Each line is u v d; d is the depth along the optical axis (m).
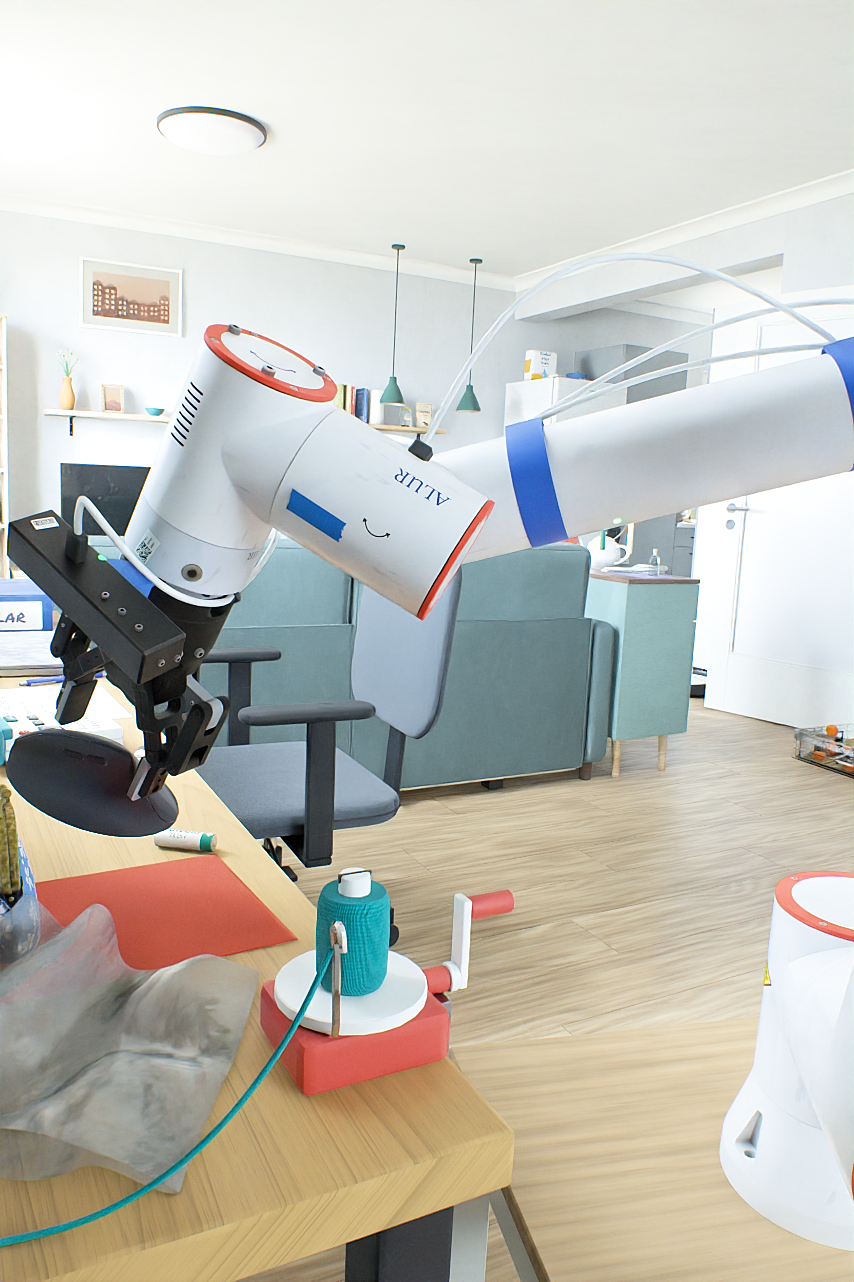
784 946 0.624
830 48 3.064
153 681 0.597
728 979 2.043
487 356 6.731
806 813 3.198
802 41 3.031
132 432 5.674
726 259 4.955
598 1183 0.648
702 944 2.205
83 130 4.129
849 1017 0.500
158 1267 0.353
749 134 3.844
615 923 2.299
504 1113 0.721
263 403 0.491
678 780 3.523
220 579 0.550
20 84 3.645
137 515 0.544
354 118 3.894
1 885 0.532
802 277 4.521
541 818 3.038
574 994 1.957
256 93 3.676
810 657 4.377
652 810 3.165
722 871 2.656
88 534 5.432
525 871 2.600
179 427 0.511
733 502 4.602
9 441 5.361
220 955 0.577
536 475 0.581
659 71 3.319
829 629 4.299
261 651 2.091
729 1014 1.900
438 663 1.762
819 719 4.347
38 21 3.121
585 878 2.568
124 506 5.502
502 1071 0.775
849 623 4.226
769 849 2.843
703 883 2.566
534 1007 1.900
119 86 3.645
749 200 4.688
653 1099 0.745
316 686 2.855
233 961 0.573
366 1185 0.394
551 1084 0.760
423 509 0.495
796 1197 0.606
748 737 4.232
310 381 0.518
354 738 2.947
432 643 1.779
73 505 5.367
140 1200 0.374
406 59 3.328
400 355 6.415
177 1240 0.356
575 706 3.339
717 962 2.119
